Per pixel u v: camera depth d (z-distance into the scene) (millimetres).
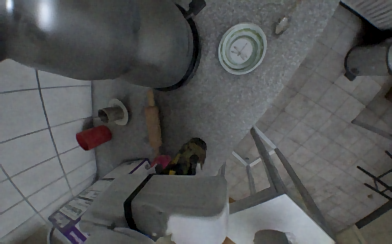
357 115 820
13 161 270
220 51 223
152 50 151
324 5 160
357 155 912
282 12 185
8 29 51
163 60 170
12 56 65
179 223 104
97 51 92
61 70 92
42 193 396
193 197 135
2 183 252
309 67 835
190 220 101
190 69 262
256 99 253
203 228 101
